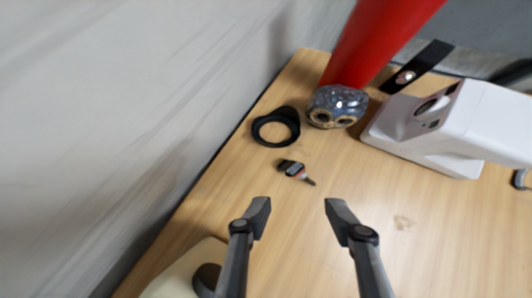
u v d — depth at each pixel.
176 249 0.202
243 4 0.154
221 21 0.141
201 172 0.268
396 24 0.139
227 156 0.247
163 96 0.129
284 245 0.199
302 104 0.280
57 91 0.076
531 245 0.190
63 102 0.080
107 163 0.117
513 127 0.154
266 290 0.183
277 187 0.226
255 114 0.275
